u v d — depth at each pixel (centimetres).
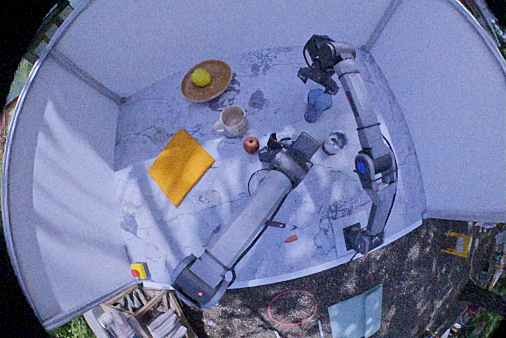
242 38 57.4
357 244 44.4
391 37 47.8
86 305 17.1
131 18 25.3
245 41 59.7
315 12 46.4
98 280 30.6
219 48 59.9
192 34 47.0
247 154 60.2
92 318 38.6
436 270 130.4
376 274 134.5
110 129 57.5
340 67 28.1
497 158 15.7
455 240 135.2
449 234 126.1
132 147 60.7
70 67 20.8
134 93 64.9
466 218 30.6
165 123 62.1
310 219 57.3
